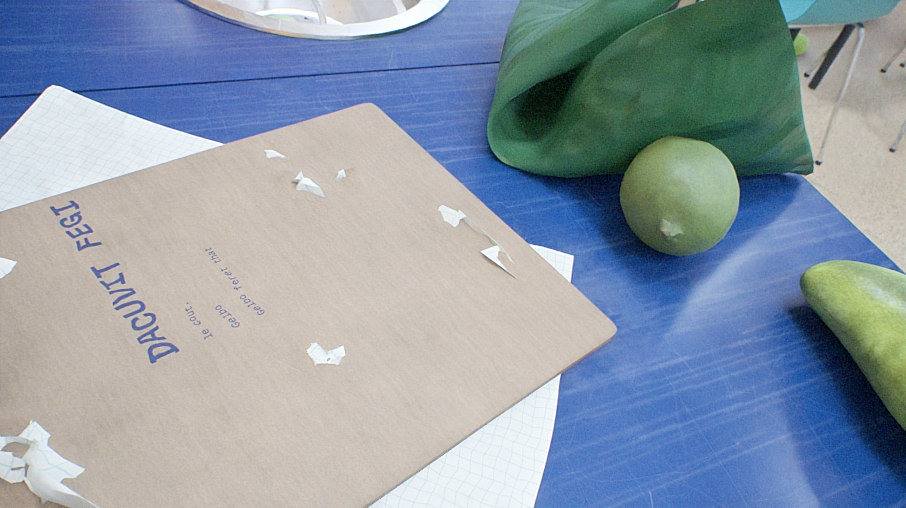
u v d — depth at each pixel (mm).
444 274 360
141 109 405
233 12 490
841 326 369
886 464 341
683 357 361
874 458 342
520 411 317
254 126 415
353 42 499
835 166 2337
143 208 349
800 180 496
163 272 325
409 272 356
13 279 305
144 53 441
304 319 323
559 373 335
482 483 290
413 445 292
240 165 384
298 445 281
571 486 299
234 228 352
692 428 332
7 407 267
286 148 401
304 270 343
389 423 296
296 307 327
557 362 336
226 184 372
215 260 336
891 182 2340
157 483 260
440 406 307
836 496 323
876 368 344
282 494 267
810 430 346
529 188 429
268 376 300
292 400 294
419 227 379
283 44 480
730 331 381
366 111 440
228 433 279
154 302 313
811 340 389
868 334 353
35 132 372
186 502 257
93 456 261
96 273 317
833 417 354
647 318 375
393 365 316
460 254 372
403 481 283
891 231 2146
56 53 424
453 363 323
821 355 383
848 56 2957
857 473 334
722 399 348
